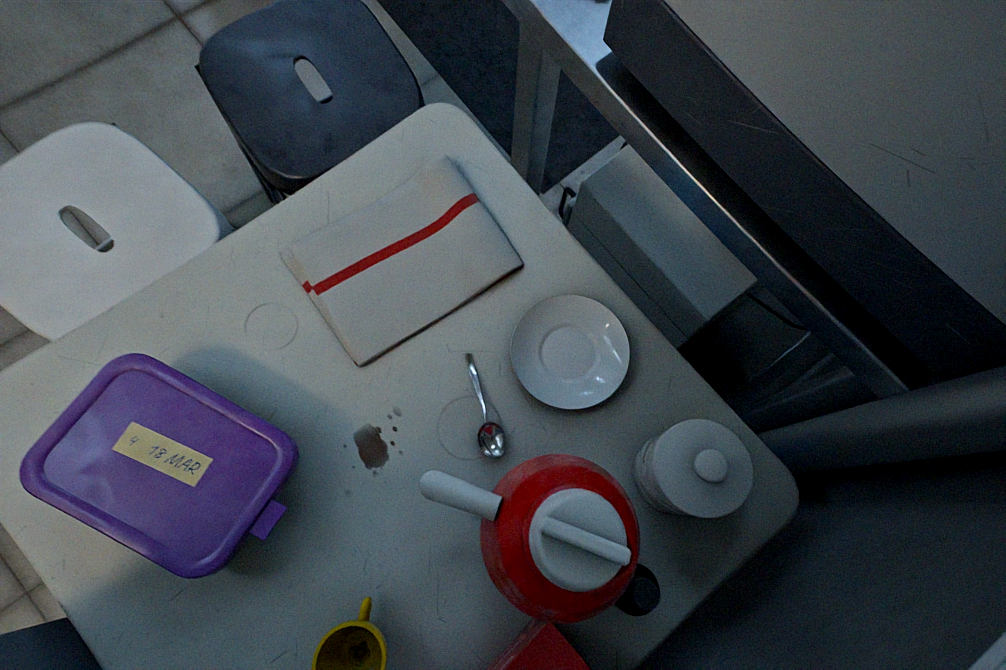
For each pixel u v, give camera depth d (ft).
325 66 3.412
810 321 1.977
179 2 5.158
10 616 4.119
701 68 1.750
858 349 1.892
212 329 2.120
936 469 1.879
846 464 2.007
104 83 4.973
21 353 4.486
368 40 3.458
